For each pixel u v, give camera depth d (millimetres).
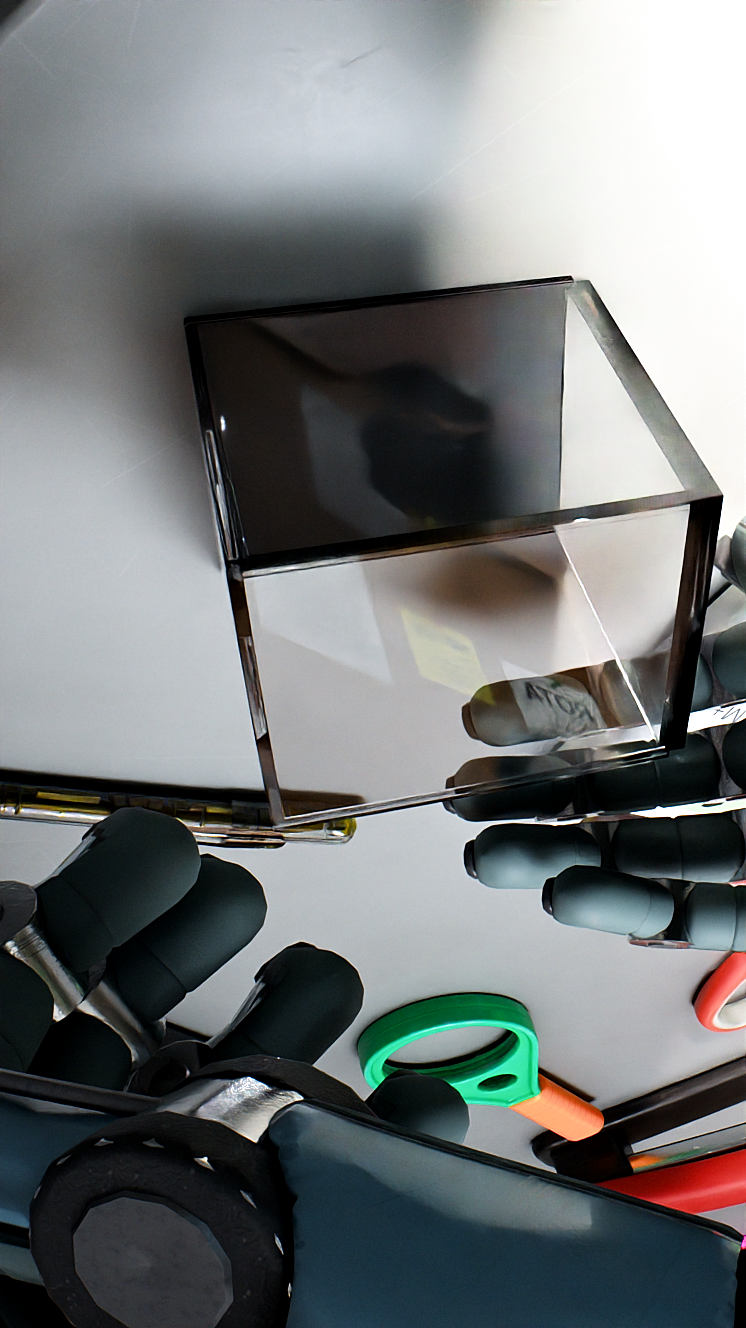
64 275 261
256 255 272
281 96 255
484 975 457
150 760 344
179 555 308
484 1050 491
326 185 268
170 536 305
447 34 258
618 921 266
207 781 355
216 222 265
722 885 282
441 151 272
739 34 278
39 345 267
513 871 277
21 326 264
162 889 176
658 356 319
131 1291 92
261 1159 98
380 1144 102
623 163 287
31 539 293
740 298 317
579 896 263
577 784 309
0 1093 110
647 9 268
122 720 333
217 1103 105
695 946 275
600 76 274
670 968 494
